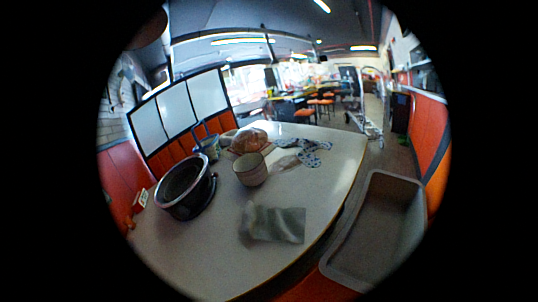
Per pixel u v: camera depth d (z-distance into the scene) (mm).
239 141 571
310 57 7111
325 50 5230
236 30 1503
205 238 207
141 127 640
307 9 1177
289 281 348
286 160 473
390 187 330
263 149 592
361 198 330
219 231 235
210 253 162
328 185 307
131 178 373
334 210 229
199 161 471
